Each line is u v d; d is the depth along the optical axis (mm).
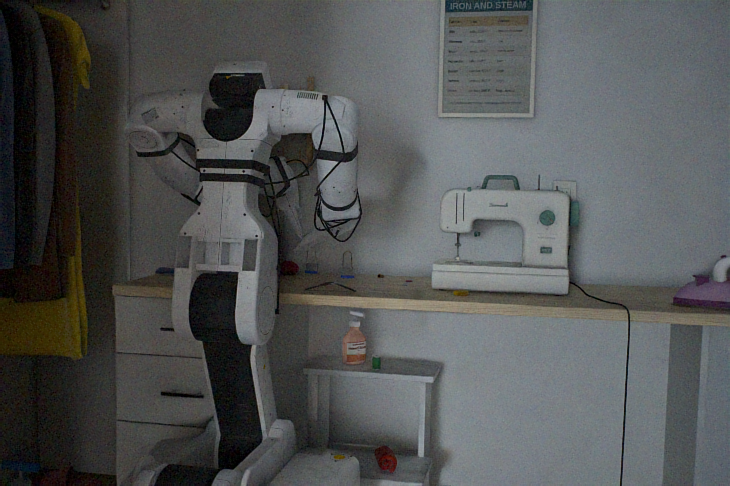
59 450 2912
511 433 2572
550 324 2519
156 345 2288
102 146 2782
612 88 2447
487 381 2574
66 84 2087
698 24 2383
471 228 2301
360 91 2605
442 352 2596
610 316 2015
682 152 2420
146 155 1935
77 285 2253
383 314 2626
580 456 2533
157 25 2729
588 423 2520
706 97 2394
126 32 2733
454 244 2583
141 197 2791
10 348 2298
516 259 2546
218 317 1748
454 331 2583
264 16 2650
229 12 2674
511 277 2237
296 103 1766
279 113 1771
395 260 2626
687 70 2399
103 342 2842
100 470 2885
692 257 2438
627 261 2478
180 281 1773
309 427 2710
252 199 1827
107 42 2748
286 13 2635
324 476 1878
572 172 2490
